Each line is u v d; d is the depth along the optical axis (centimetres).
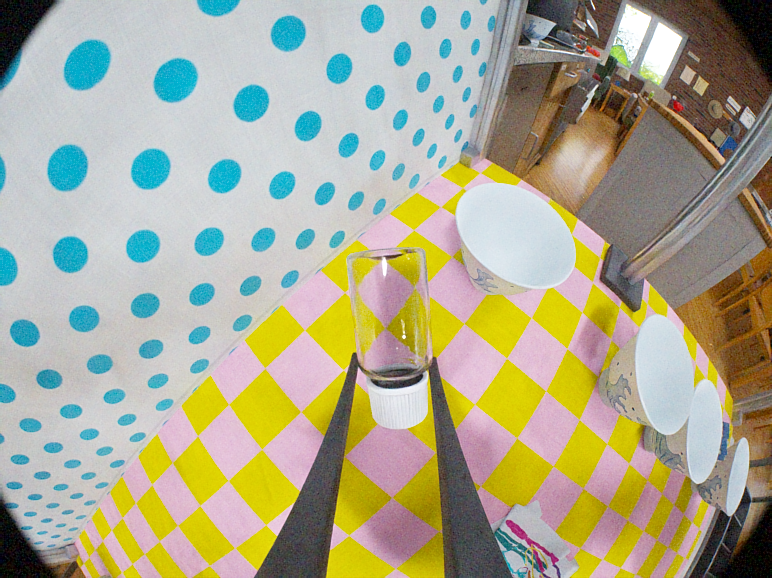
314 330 18.3
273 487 12.9
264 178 11.0
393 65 11.3
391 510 12.5
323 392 16.2
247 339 17.9
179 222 8.6
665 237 13.0
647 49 133.8
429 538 11.4
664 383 11.4
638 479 11.0
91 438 7.3
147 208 6.9
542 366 16.8
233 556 9.6
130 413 10.4
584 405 15.0
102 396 7.9
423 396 10.8
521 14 11.4
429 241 22.0
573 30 183.0
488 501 12.5
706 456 6.3
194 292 11.5
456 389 16.3
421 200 24.3
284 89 8.3
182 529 9.9
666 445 9.2
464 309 19.0
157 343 10.7
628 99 199.0
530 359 17.1
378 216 22.3
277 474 13.4
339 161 14.2
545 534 10.5
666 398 10.5
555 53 32.1
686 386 9.2
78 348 5.9
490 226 18.9
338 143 13.1
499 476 13.3
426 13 9.2
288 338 18.0
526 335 17.9
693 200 9.7
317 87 9.4
